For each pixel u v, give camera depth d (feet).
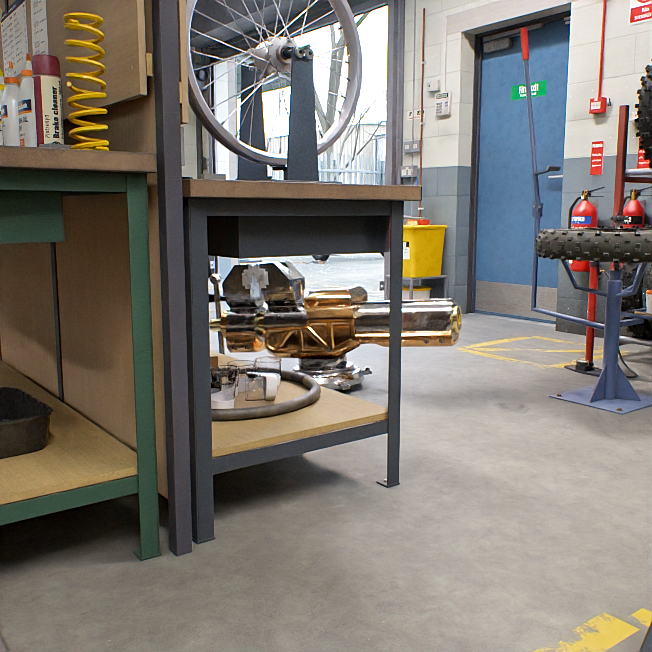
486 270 18.014
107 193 5.585
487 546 5.588
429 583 5.030
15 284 8.654
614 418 9.064
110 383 6.284
